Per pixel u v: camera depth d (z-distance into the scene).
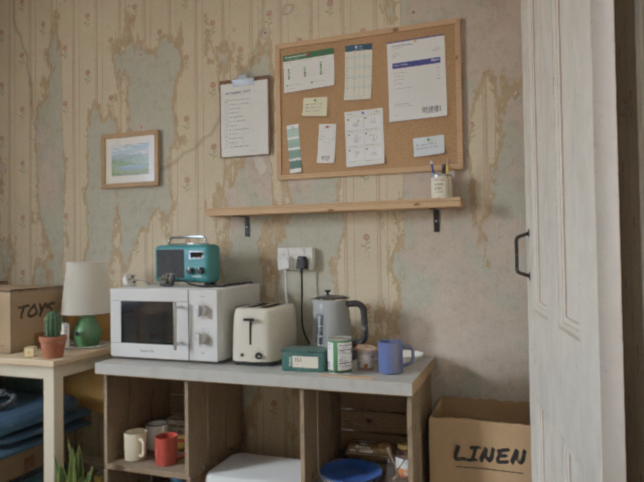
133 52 2.592
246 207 2.244
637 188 1.150
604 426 0.916
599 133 0.926
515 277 2.024
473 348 2.069
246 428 2.371
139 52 2.581
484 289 2.059
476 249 2.071
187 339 2.011
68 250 2.699
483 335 2.058
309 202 2.292
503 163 2.044
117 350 2.111
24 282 2.787
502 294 2.038
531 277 1.606
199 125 2.469
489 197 2.058
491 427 1.775
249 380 1.855
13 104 2.829
